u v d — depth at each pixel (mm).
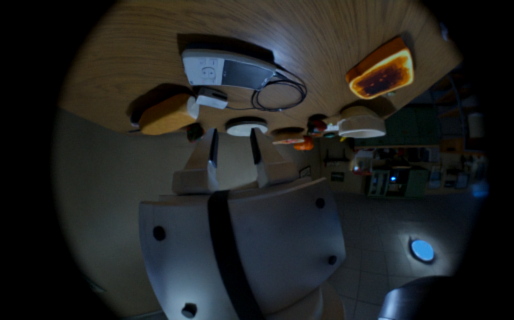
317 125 297
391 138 668
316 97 175
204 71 57
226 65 60
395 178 685
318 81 117
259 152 58
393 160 854
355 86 82
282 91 162
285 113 289
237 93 154
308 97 180
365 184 1444
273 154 57
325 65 74
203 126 297
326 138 2182
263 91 160
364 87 74
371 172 1105
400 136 507
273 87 147
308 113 283
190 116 117
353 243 519
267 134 650
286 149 985
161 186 225
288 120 365
